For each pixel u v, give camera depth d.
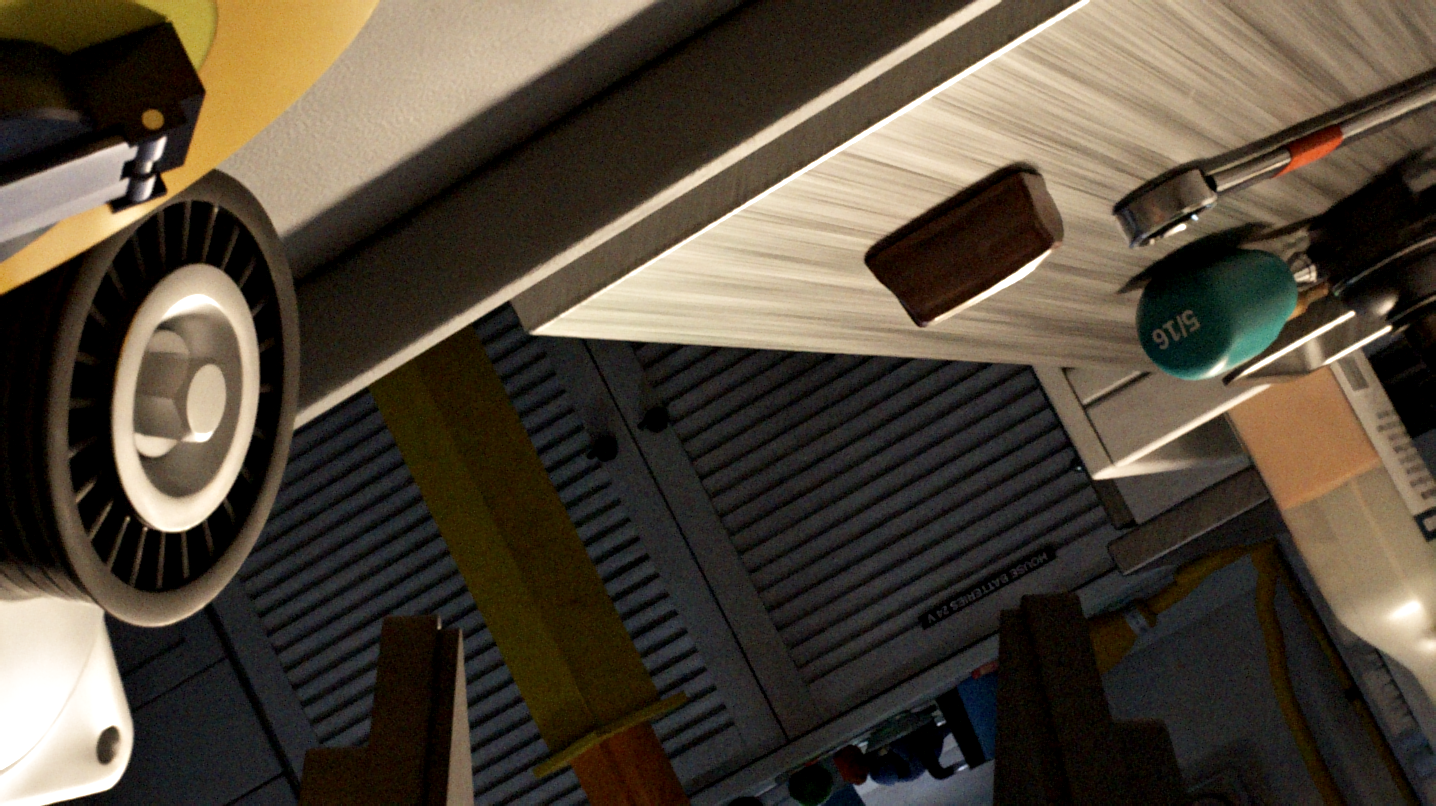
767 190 0.539
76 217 0.325
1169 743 0.265
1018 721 0.264
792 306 0.655
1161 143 0.688
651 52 0.475
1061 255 0.772
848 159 0.545
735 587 3.579
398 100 0.436
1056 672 0.261
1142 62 0.592
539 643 3.252
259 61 0.307
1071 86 0.581
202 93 0.283
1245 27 0.609
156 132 0.280
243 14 0.293
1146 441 1.339
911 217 0.626
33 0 0.265
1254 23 0.610
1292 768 3.904
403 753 0.251
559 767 3.291
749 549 3.587
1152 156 0.699
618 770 3.234
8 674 0.389
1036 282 0.794
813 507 3.556
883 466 3.527
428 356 3.296
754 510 3.576
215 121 0.318
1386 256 0.951
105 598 0.368
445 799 0.247
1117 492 2.253
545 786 3.664
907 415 3.511
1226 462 1.677
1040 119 0.596
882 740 3.647
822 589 3.548
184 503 0.381
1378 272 0.952
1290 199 0.883
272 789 3.780
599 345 3.631
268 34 0.301
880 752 3.795
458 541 3.309
